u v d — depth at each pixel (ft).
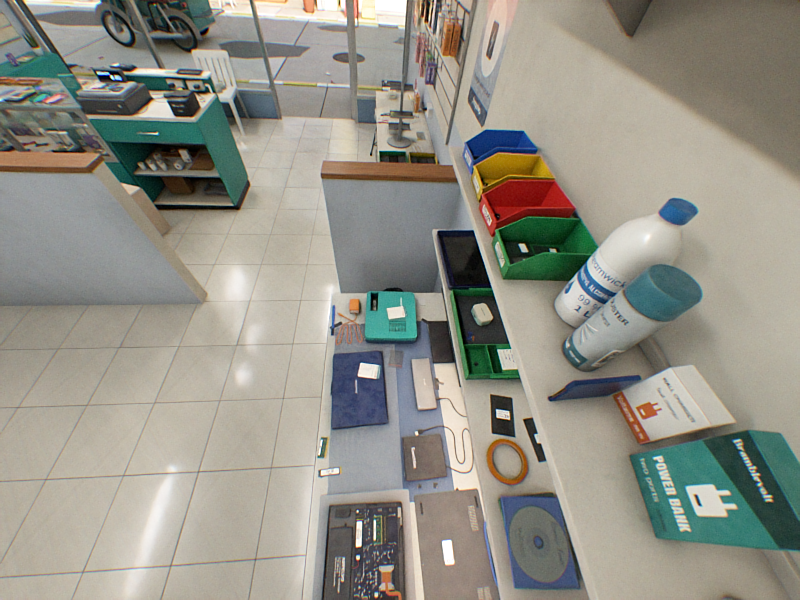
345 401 3.703
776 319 1.102
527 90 2.890
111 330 6.825
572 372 1.508
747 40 1.172
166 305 7.344
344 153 12.473
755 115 1.154
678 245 1.186
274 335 7.061
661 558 1.072
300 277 8.203
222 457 5.456
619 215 1.823
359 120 14.230
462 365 2.651
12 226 5.189
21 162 4.348
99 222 5.252
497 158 2.405
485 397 2.493
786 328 1.074
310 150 12.425
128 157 8.227
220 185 9.907
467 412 2.414
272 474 5.356
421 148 7.283
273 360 6.680
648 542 1.099
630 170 1.739
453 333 2.854
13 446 5.293
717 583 1.038
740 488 0.861
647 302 1.090
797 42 1.029
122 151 8.026
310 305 7.660
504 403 2.459
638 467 1.223
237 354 6.702
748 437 0.858
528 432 2.342
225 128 8.826
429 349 4.296
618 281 1.335
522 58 2.976
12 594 4.186
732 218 1.239
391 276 7.035
